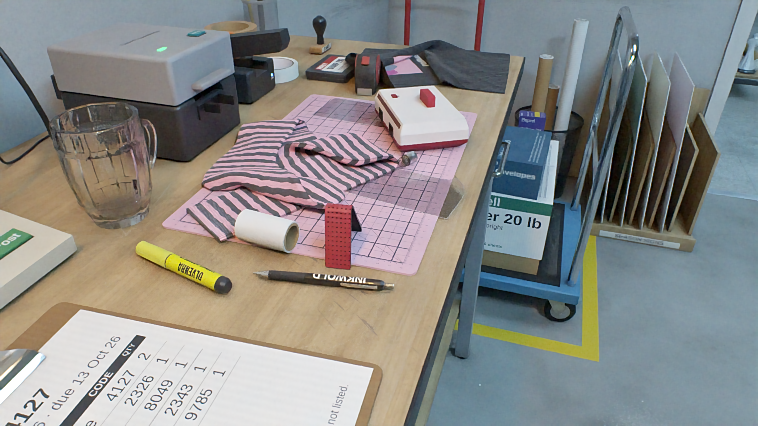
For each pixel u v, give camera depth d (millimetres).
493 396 1525
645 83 1865
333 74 1039
